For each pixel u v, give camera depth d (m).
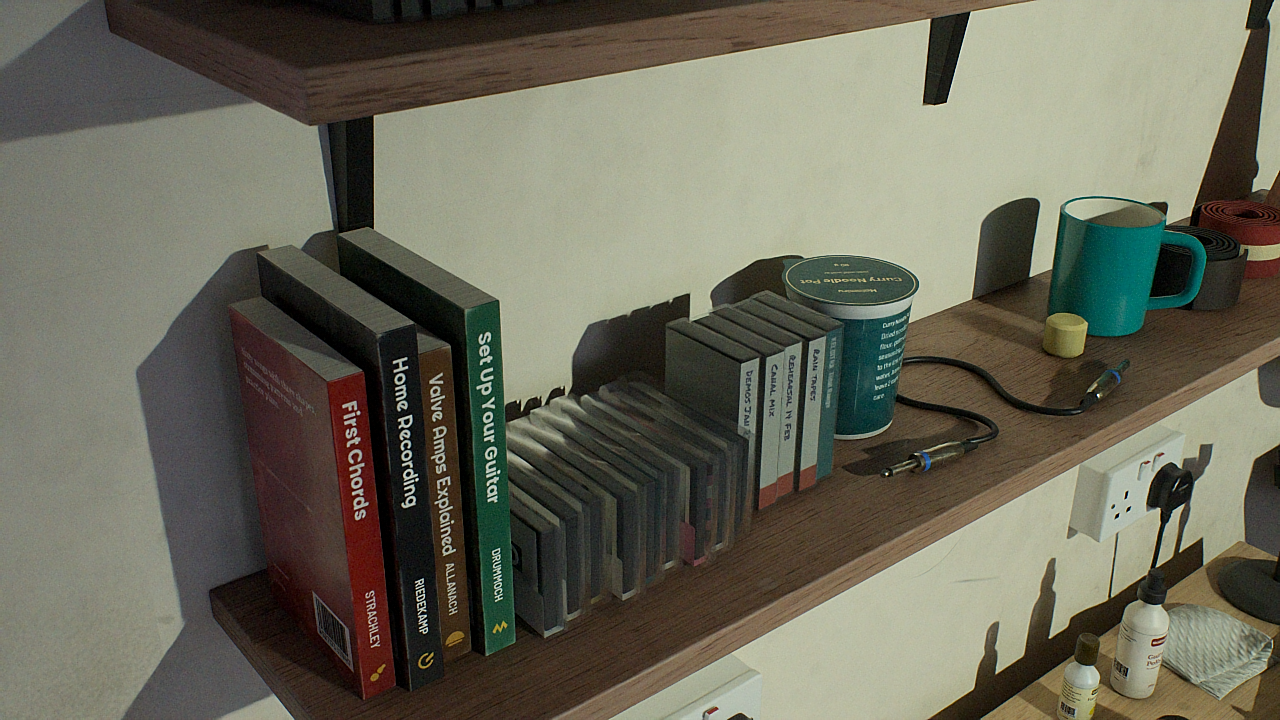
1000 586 1.313
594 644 0.662
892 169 0.962
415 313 0.607
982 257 1.081
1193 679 1.323
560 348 0.810
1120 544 1.469
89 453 0.633
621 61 0.498
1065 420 0.890
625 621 0.680
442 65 0.448
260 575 0.717
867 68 0.904
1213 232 1.102
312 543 0.618
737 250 0.884
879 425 0.864
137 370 0.634
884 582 1.163
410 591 0.604
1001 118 1.029
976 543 1.248
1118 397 0.923
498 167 0.731
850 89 0.901
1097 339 1.016
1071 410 0.885
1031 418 0.892
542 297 0.786
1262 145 1.346
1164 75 1.169
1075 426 0.882
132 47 0.579
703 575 0.718
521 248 0.762
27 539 0.628
